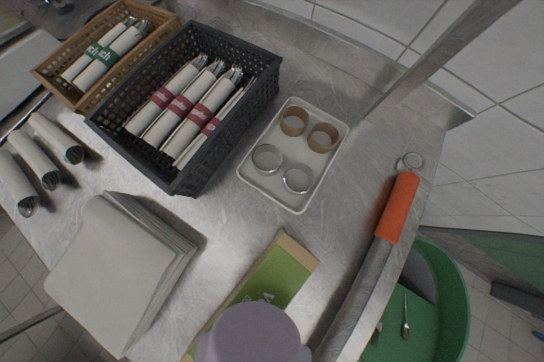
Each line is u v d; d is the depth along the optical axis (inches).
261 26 13.64
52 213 9.80
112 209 7.73
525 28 5.98
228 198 10.26
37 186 10.30
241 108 8.85
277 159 10.79
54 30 15.29
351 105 12.16
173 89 11.08
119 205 8.15
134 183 10.45
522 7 5.67
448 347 14.71
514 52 6.62
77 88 11.92
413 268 22.31
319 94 12.39
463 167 14.25
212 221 9.88
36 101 12.45
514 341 34.72
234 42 10.19
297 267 7.67
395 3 8.11
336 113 11.95
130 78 9.35
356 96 12.40
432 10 7.34
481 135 10.86
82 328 35.25
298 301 8.75
